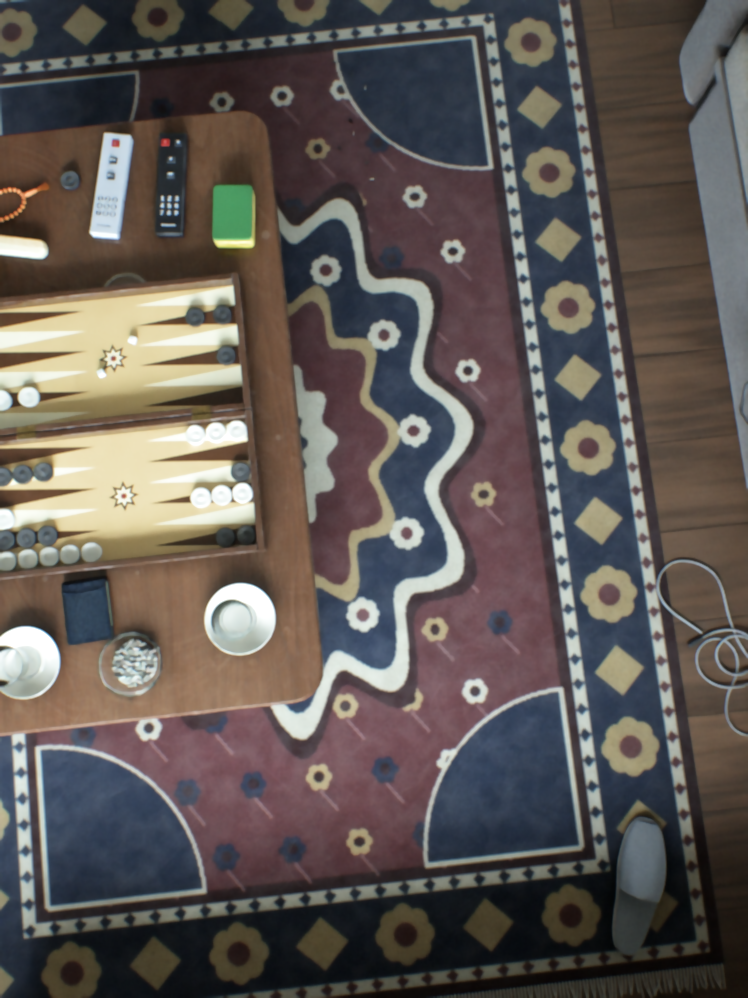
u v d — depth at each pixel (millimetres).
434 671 1813
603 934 1749
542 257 1921
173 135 1459
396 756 1792
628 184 1950
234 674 1370
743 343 1722
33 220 1461
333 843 1771
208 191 1467
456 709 1804
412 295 1911
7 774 1789
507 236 1927
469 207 1935
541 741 1796
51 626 1379
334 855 1769
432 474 1863
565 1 1998
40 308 1436
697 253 1930
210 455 1406
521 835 1773
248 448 1381
